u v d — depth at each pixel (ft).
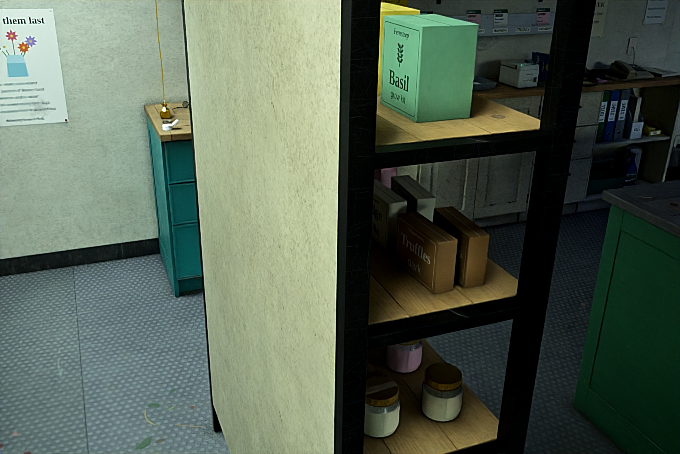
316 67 3.270
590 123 14.220
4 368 9.612
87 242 12.454
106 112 11.711
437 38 3.441
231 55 4.894
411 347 4.930
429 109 3.581
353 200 3.121
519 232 14.298
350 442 3.697
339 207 3.224
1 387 9.220
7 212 11.729
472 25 3.488
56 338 10.328
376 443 4.288
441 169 13.274
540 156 3.543
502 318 3.789
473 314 3.718
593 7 3.211
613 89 14.017
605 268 8.183
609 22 14.948
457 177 13.491
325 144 3.297
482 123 3.602
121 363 9.774
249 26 4.323
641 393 7.923
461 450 4.246
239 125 4.956
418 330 3.590
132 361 9.824
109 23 11.195
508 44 14.198
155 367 9.702
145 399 9.046
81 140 11.733
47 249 12.229
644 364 7.817
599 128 14.661
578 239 14.031
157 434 8.431
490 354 10.162
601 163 16.372
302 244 3.881
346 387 3.536
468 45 3.523
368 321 3.629
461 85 3.599
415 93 3.547
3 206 11.667
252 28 4.262
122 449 8.179
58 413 8.755
